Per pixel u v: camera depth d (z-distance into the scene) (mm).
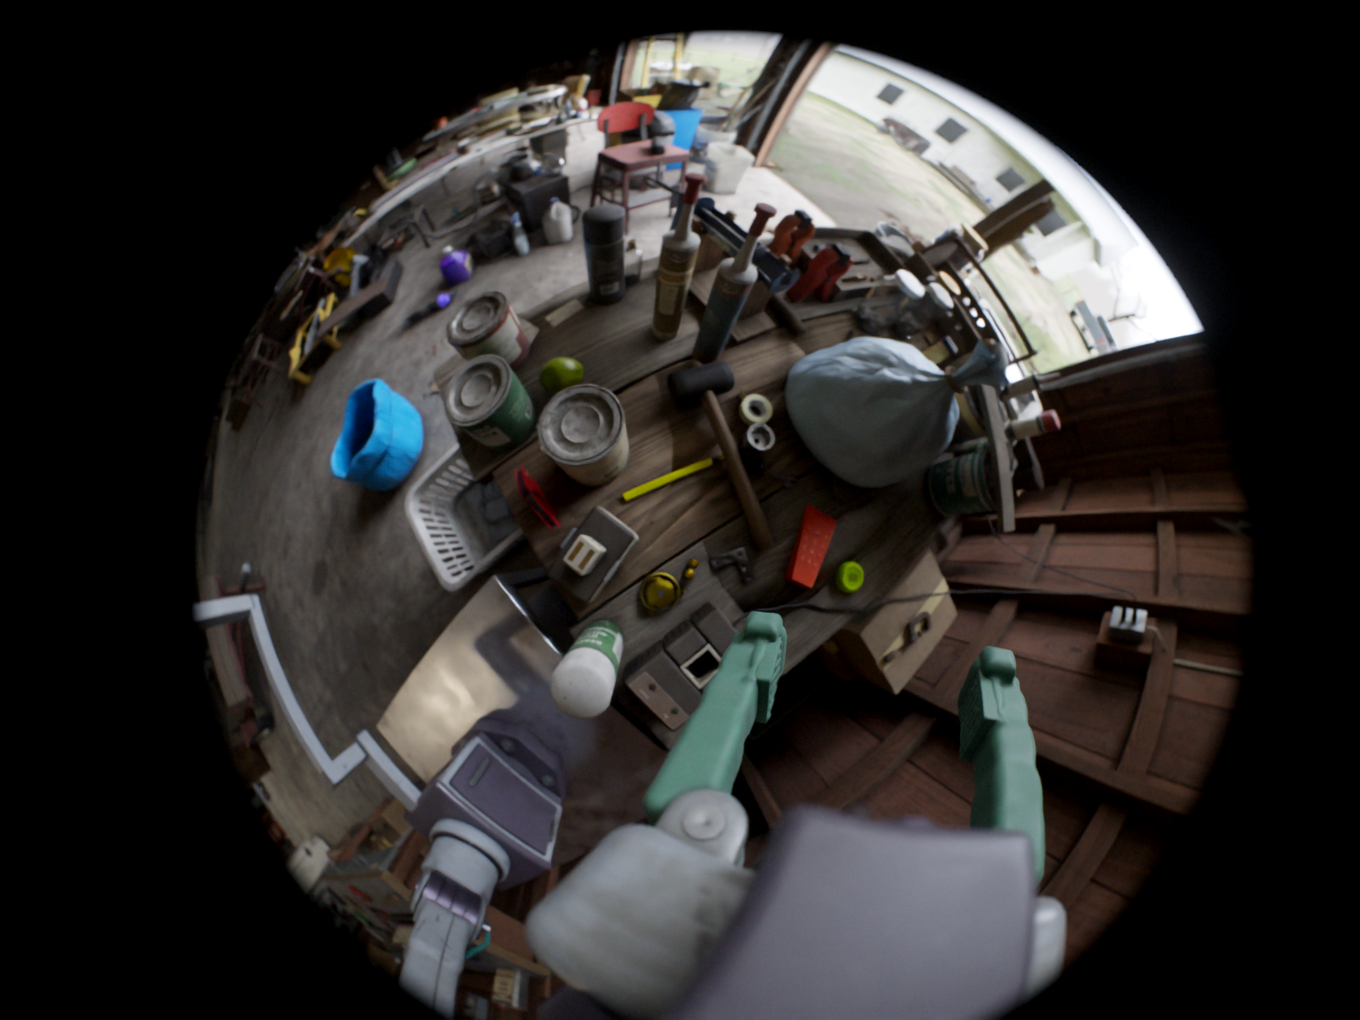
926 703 794
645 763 495
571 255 974
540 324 400
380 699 836
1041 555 916
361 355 666
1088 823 174
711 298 322
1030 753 50
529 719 441
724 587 506
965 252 414
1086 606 575
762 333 496
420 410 866
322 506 691
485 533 967
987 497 464
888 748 764
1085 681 448
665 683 416
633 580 470
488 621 421
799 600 541
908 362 346
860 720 988
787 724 1197
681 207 312
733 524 505
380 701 836
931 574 808
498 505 951
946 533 1578
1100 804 171
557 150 608
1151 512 420
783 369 517
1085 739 338
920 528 613
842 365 381
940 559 1520
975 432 478
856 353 378
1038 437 1253
